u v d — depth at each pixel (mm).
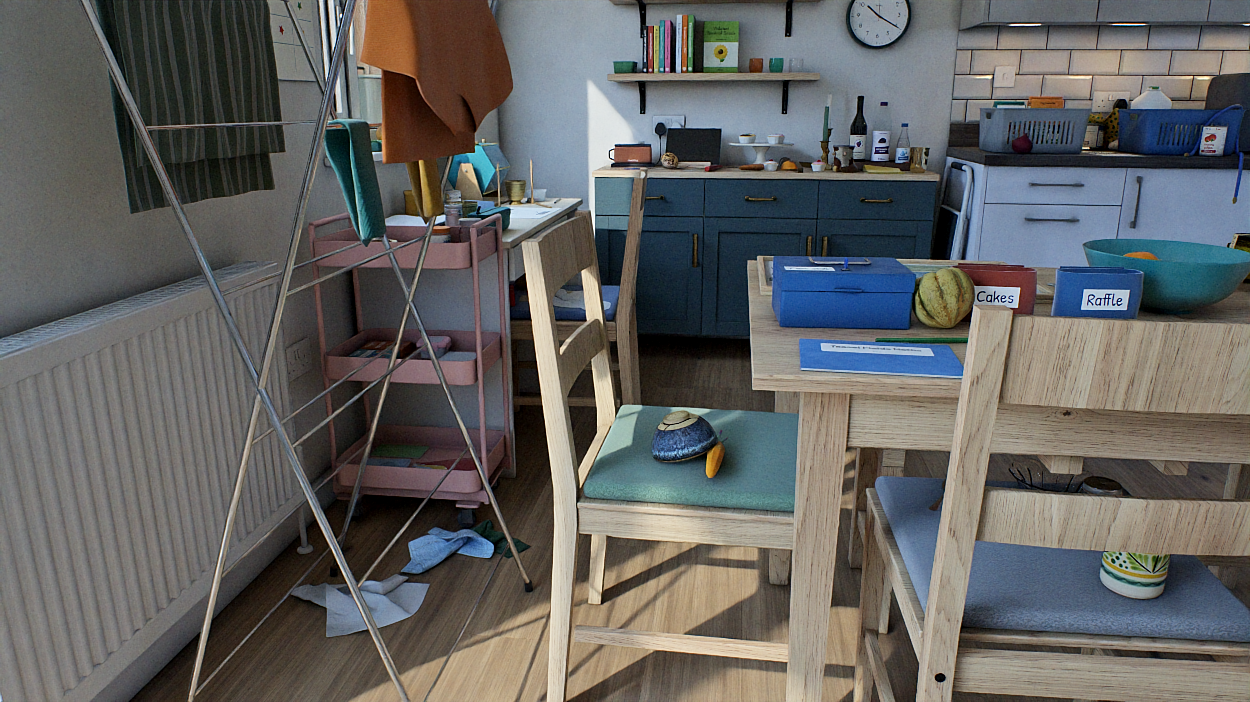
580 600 1941
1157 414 1096
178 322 1581
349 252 2085
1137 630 1039
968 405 911
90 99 1473
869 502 1450
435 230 2269
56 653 1310
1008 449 1135
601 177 3693
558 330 2635
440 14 1284
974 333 891
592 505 1417
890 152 3814
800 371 1106
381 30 1158
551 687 1533
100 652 1398
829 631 1823
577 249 1632
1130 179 3155
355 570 2067
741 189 3536
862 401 1144
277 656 1739
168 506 1571
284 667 1705
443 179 1740
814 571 1218
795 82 3789
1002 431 1129
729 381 3490
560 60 3899
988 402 907
